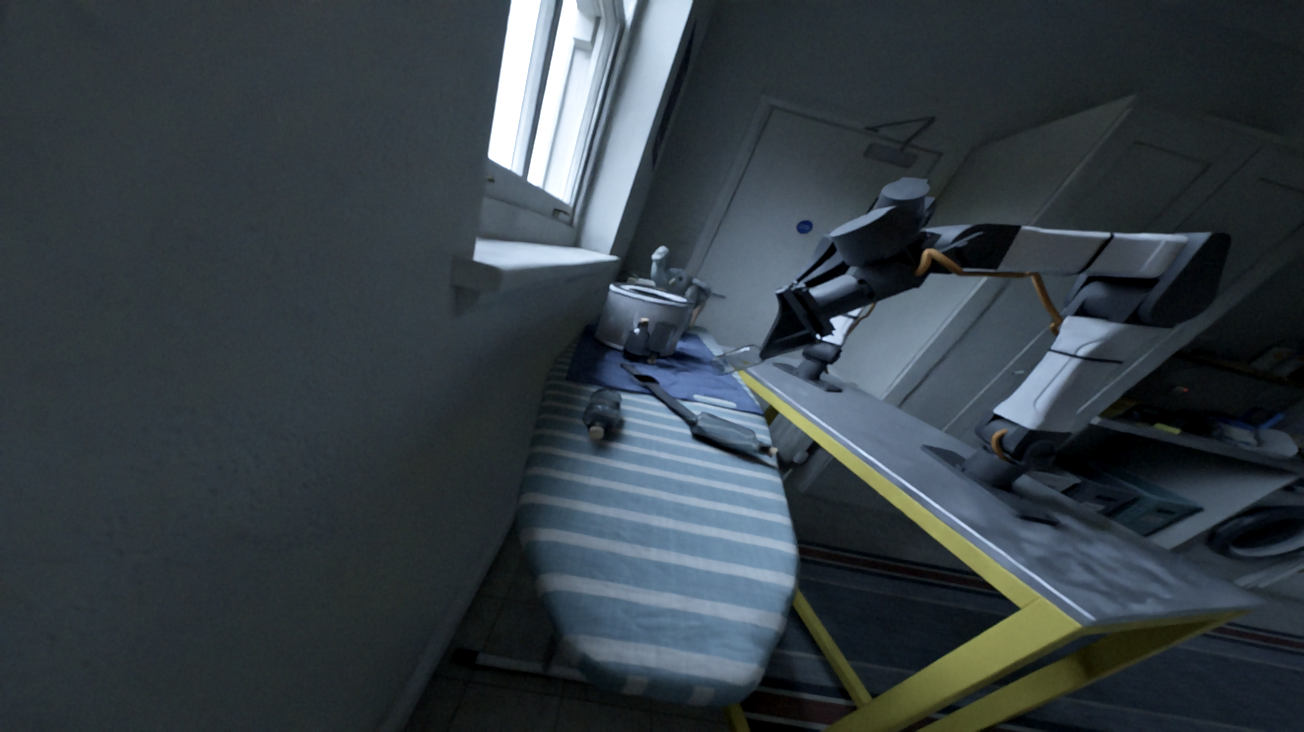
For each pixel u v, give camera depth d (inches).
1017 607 54.25
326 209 6.02
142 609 5.59
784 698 34.58
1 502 3.75
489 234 21.52
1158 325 16.69
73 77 3.21
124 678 5.73
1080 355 18.16
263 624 8.46
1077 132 44.90
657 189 66.29
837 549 57.10
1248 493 66.51
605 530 10.69
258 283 5.41
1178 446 76.35
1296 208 44.04
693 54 51.06
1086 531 20.02
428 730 26.83
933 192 64.36
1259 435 66.26
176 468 5.29
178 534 5.69
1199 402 81.24
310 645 10.89
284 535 8.01
